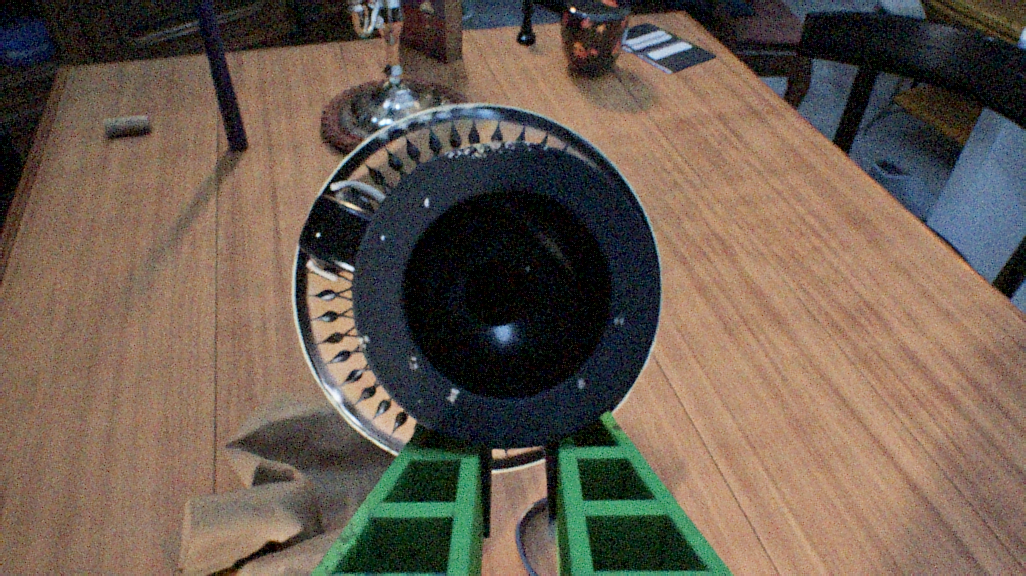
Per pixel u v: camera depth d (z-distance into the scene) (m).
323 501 0.496
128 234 0.719
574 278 0.101
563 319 0.102
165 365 0.597
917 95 2.279
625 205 0.091
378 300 0.088
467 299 0.241
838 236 0.747
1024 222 1.252
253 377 0.591
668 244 0.730
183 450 0.538
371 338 0.088
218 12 2.049
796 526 0.507
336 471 0.514
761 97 0.960
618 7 0.937
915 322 0.658
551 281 0.103
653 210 0.771
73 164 0.804
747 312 0.662
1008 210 1.256
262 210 0.753
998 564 0.490
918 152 2.315
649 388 0.593
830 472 0.540
